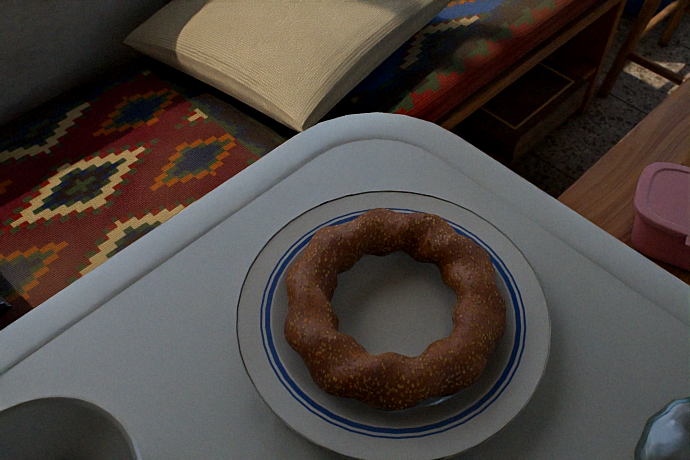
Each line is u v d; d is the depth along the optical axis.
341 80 0.921
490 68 1.094
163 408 0.412
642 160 0.919
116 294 0.462
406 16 0.992
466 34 1.098
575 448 0.396
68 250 0.837
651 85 1.679
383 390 0.381
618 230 0.846
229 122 0.979
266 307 0.437
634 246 0.826
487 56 1.083
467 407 0.395
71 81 1.084
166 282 0.468
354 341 0.400
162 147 0.945
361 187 0.521
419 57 1.065
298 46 0.921
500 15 1.131
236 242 0.489
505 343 0.423
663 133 0.951
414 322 0.440
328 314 0.411
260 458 0.393
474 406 0.395
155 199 0.888
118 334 0.443
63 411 0.372
